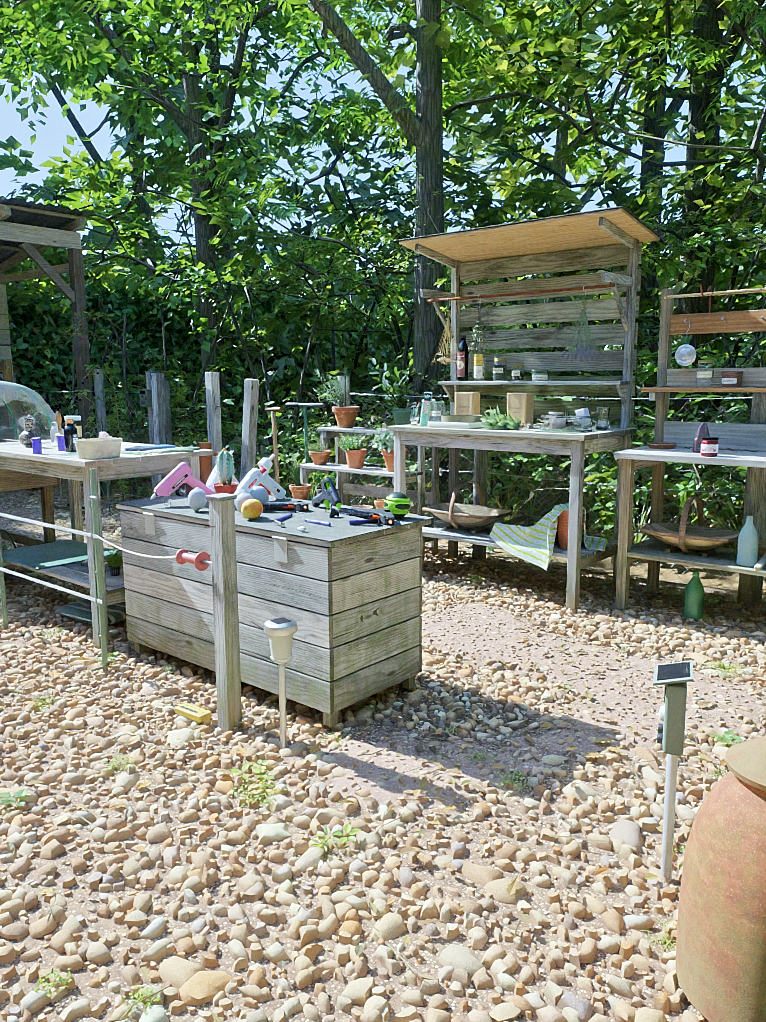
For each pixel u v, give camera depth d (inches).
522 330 166.24
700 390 138.42
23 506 265.47
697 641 125.52
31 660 119.68
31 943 60.54
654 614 140.10
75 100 258.11
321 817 76.46
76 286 271.95
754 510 142.69
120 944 60.33
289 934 60.85
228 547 92.88
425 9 228.89
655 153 213.64
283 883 66.16
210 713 97.82
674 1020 52.98
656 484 150.34
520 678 111.28
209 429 233.43
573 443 138.81
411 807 77.79
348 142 320.78
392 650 101.87
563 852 71.08
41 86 290.10
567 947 59.28
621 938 59.99
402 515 103.09
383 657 100.59
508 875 68.26
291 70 399.03
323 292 260.82
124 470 124.88
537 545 148.90
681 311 277.79
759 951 48.83
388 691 105.39
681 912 54.68
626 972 56.74
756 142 200.60
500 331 169.69
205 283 301.84
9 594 155.18
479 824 75.78
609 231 139.78
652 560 152.74
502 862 69.04
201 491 109.50
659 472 149.67
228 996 55.20
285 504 108.85
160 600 114.49
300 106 301.47
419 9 229.98
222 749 90.35
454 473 180.27
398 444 164.52
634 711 99.84
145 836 73.91
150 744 93.13
